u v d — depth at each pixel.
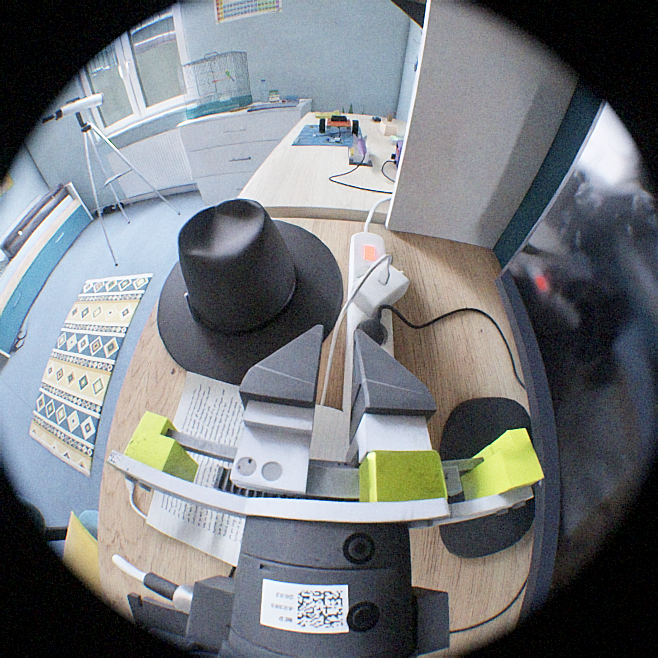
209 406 0.257
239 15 0.604
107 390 0.937
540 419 0.164
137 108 1.114
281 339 0.300
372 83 1.125
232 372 0.275
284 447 0.067
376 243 0.349
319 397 0.270
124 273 1.383
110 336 1.102
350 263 0.338
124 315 1.182
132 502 0.178
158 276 1.355
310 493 0.059
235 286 0.244
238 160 1.327
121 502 0.176
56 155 1.104
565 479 0.110
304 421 0.071
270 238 0.257
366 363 0.097
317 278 0.353
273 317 0.301
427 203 0.367
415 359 0.296
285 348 0.100
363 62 0.984
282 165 0.572
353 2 0.560
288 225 0.421
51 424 0.754
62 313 1.189
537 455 0.154
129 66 0.719
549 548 0.088
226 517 0.191
